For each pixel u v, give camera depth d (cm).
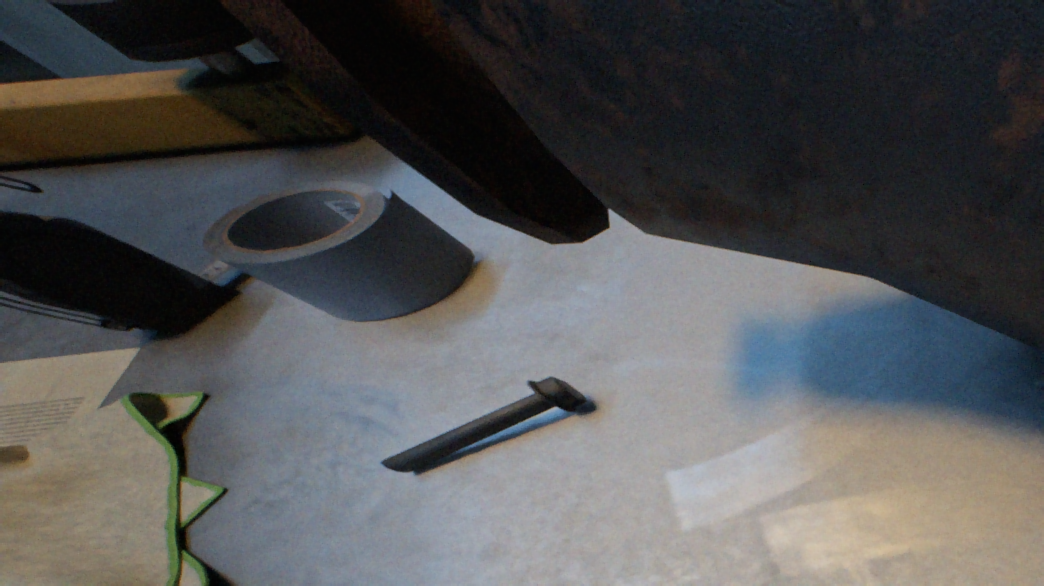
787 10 6.7
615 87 8.1
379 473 21.3
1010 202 8.7
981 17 6.2
